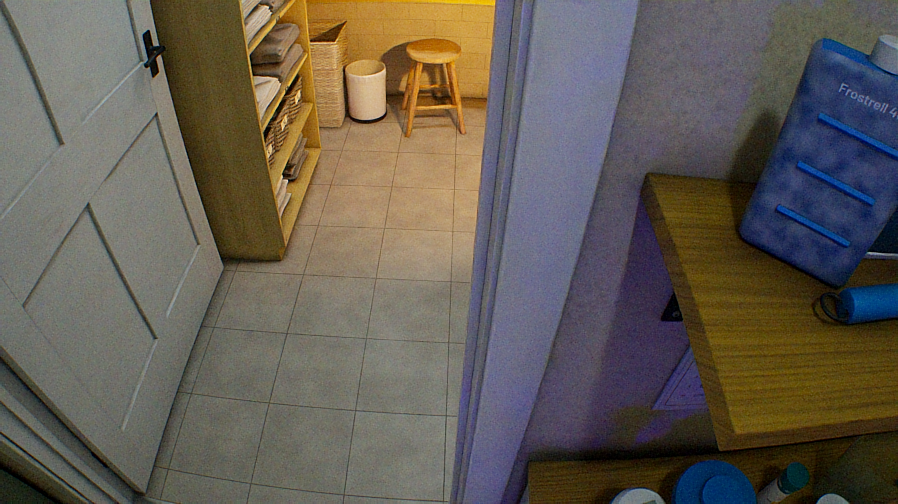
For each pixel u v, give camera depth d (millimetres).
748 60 323
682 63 330
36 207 966
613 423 677
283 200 2271
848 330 287
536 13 301
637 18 311
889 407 245
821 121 258
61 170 1049
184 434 1602
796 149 279
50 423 1050
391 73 3137
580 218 412
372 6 2832
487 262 523
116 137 1281
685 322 315
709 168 390
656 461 719
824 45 241
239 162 1840
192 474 1504
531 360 548
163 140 1572
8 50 838
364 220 2395
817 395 253
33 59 897
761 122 357
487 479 780
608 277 479
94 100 1167
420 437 1668
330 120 2913
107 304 1304
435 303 2070
